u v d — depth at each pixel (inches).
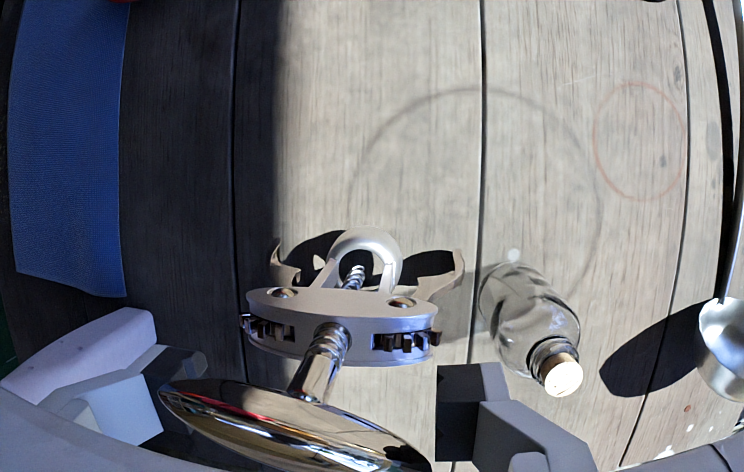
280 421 2.91
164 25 8.82
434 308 5.22
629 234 8.69
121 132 9.36
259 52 8.78
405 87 8.66
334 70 8.72
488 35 8.30
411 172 8.94
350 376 9.83
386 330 4.95
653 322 8.96
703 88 7.87
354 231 8.10
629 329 9.04
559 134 8.51
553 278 9.02
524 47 8.27
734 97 7.76
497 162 8.73
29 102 9.38
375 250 7.73
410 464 2.91
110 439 1.97
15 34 9.20
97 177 9.50
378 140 8.89
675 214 8.49
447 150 8.80
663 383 9.19
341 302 5.31
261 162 9.18
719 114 7.91
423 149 8.84
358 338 4.94
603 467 9.78
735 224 8.08
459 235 9.06
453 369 3.44
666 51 7.85
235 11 8.66
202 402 2.91
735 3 6.68
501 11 8.17
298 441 2.79
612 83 8.18
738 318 8.36
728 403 9.12
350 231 8.23
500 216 8.91
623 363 9.20
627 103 8.21
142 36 8.91
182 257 9.72
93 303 10.28
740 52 7.06
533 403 9.56
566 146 8.53
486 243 9.03
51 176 9.68
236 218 9.44
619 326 9.05
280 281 6.75
